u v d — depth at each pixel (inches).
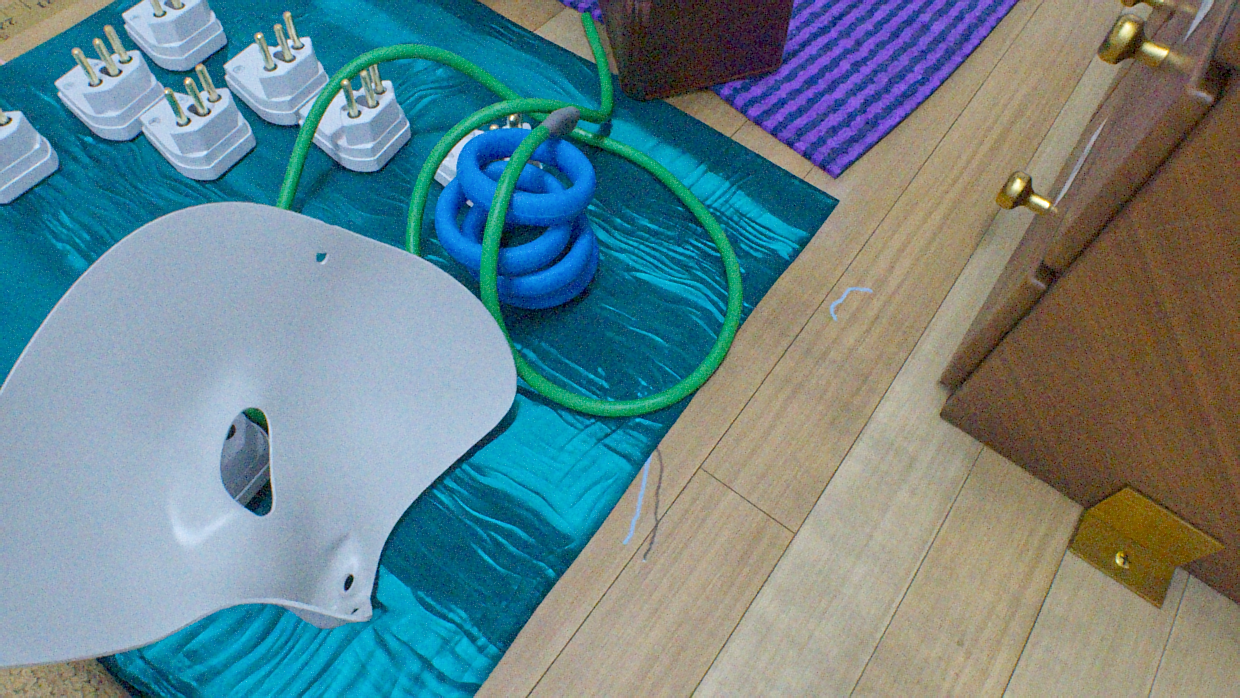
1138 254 9.03
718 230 14.98
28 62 16.89
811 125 16.85
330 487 11.19
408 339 11.78
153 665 10.69
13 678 9.45
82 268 14.10
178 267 9.37
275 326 10.57
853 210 15.84
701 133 16.72
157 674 10.63
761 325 14.25
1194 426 10.18
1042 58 18.79
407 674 10.83
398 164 15.79
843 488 12.66
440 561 11.68
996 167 16.72
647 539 12.05
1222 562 11.52
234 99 16.57
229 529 9.60
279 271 10.26
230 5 18.21
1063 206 11.87
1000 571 12.06
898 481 12.77
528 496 12.29
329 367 11.35
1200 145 7.78
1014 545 12.29
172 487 9.70
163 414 9.82
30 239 14.38
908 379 13.80
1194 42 9.28
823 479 12.72
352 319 11.32
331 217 15.01
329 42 17.67
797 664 11.19
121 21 17.74
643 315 14.19
